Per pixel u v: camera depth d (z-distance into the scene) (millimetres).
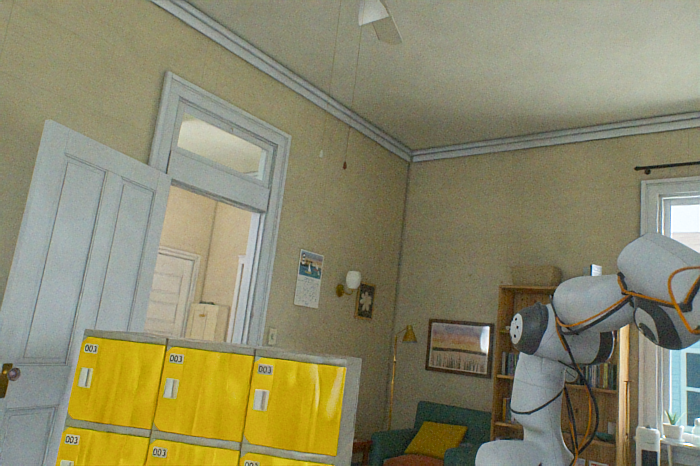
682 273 774
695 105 4086
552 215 4676
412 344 5194
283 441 2177
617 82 3879
